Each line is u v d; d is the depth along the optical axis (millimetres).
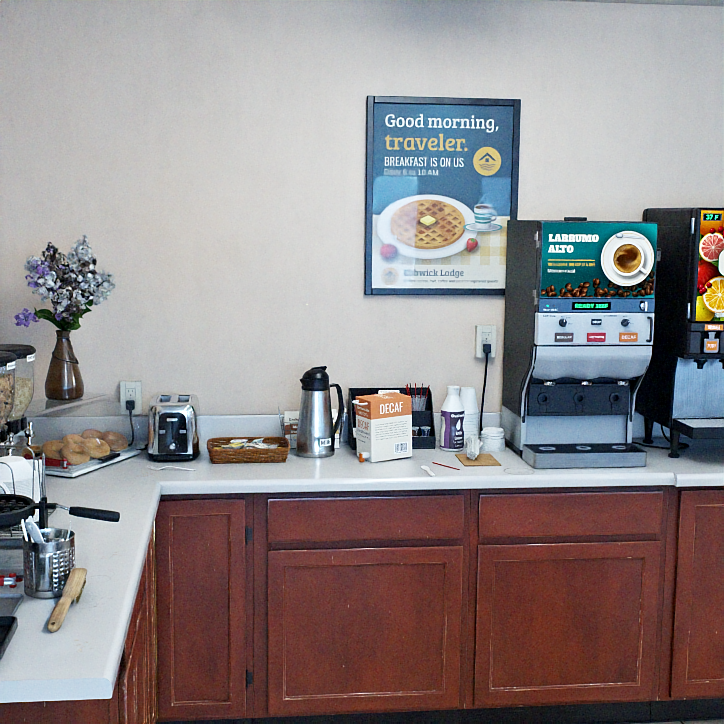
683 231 3704
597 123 4046
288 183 3945
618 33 4011
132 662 2683
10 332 3902
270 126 3911
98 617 2274
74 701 2514
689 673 3750
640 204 4105
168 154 3883
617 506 3631
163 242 3922
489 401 4139
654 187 4103
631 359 3642
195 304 3964
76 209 3872
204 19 3837
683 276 3705
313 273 3998
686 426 3712
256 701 3597
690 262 3649
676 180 4109
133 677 2790
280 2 3859
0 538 2736
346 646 3595
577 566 3651
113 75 3826
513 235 3890
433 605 3611
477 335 4064
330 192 3966
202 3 3829
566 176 4059
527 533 3607
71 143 3840
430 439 3948
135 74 3834
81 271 3648
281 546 3538
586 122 4040
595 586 3668
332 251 3996
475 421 4027
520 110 3986
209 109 3879
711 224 3607
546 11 3970
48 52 3792
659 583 3706
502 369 4128
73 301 3501
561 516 3613
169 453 3692
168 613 3503
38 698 1972
